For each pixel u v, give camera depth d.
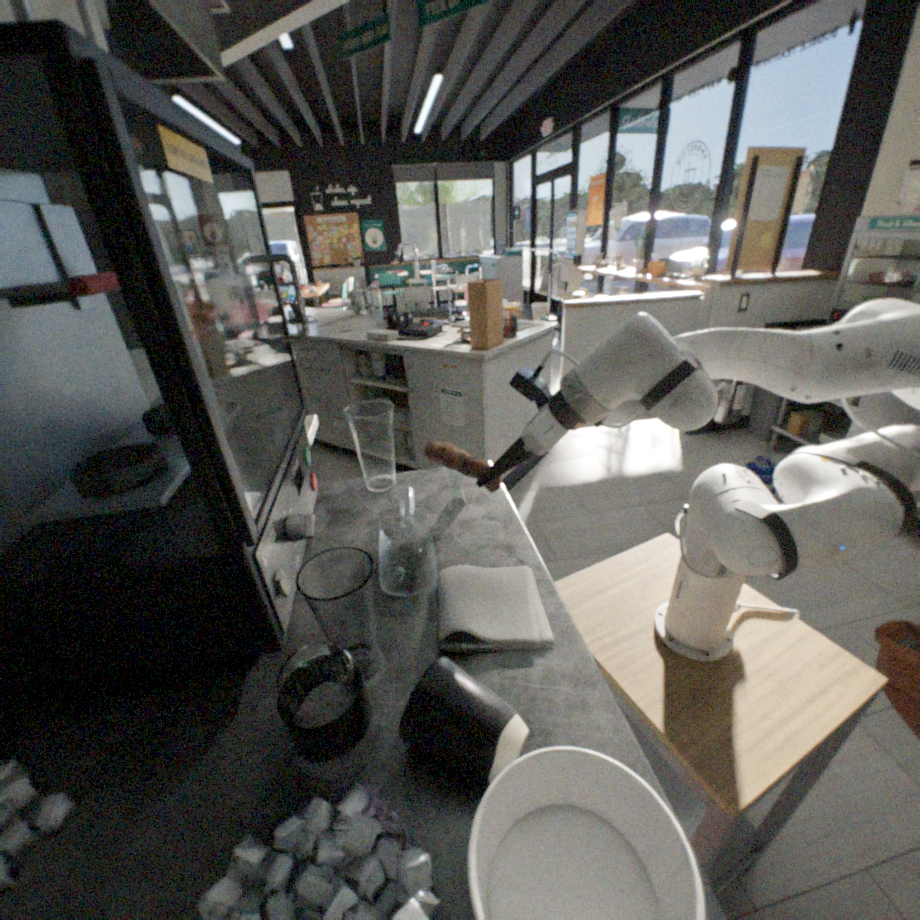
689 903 0.256
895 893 0.890
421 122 7.113
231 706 0.459
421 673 0.486
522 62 4.993
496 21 4.394
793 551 0.483
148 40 1.588
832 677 0.633
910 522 2.036
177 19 1.259
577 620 0.763
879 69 2.285
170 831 0.356
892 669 1.366
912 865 0.929
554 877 0.314
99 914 0.306
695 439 2.971
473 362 2.009
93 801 0.377
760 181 2.385
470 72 5.793
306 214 8.811
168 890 0.320
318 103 6.663
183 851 0.343
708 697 0.621
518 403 2.378
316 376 2.757
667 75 3.994
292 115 7.171
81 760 0.411
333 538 0.719
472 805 0.367
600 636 0.730
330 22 4.193
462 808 0.365
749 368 0.547
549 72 5.217
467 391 2.102
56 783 0.391
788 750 0.548
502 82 5.779
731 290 2.598
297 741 0.357
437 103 6.391
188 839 0.351
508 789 0.326
